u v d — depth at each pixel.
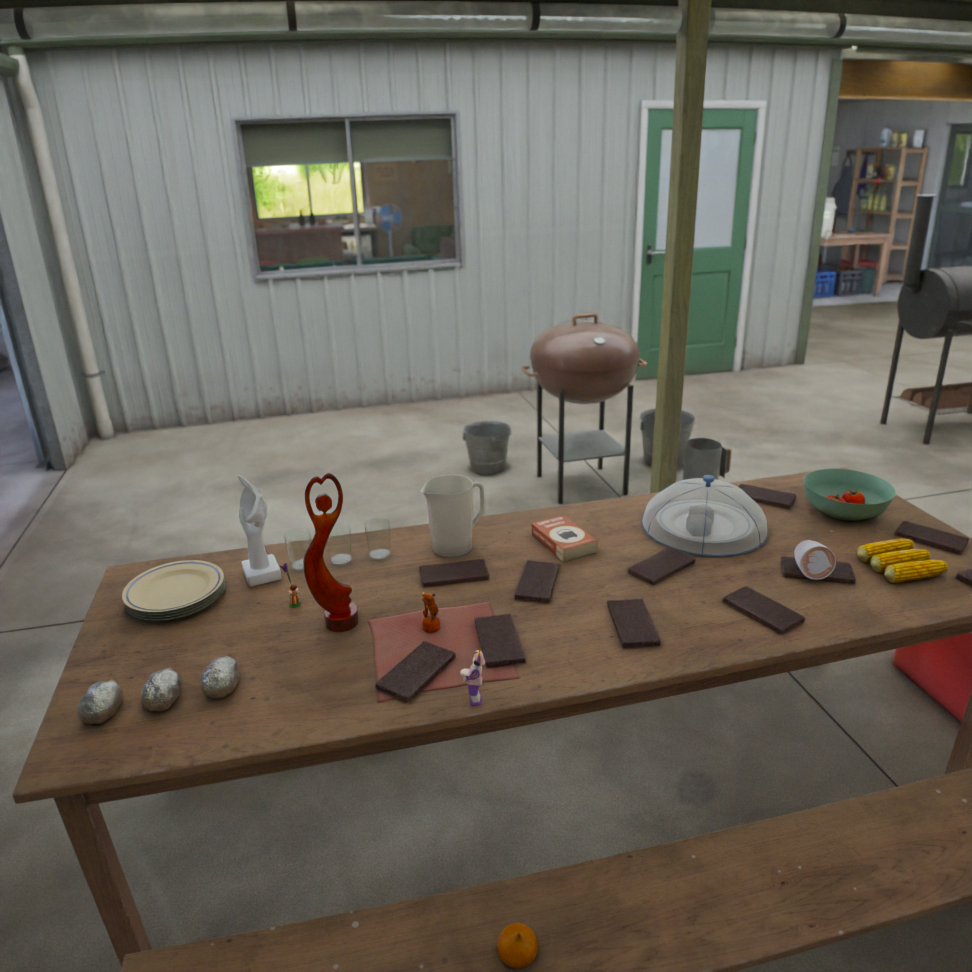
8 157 4.219
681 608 1.815
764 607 1.781
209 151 4.793
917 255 4.448
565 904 1.426
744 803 2.185
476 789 2.271
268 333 5.338
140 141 4.674
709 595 1.863
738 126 5.523
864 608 1.787
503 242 5.474
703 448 4.121
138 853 2.074
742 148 5.596
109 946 1.815
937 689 2.530
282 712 1.514
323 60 4.742
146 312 5.085
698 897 1.428
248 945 1.361
